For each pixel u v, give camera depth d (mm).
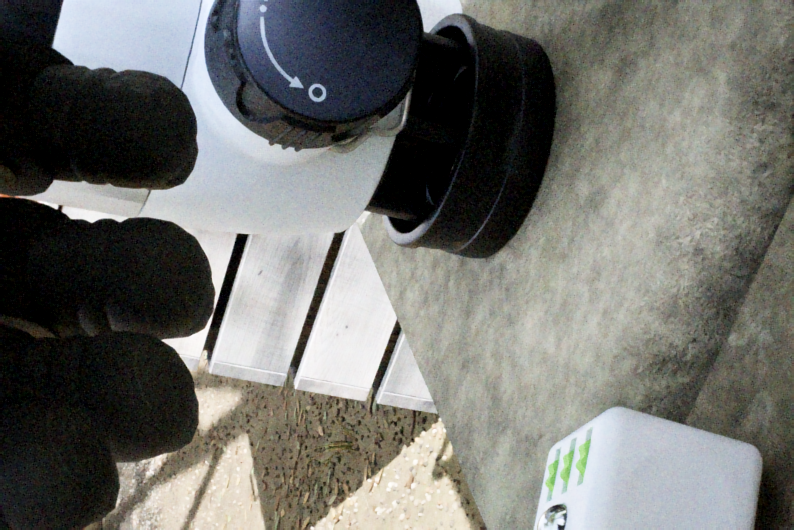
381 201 336
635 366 271
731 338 230
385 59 272
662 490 197
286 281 2009
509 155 324
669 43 276
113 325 107
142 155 110
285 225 325
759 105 245
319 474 2662
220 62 270
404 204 338
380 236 456
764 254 257
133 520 5517
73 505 79
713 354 268
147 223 108
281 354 2074
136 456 97
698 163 254
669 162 266
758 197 251
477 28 332
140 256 106
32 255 107
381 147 312
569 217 309
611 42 305
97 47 277
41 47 113
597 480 196
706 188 254
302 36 266
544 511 208
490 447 326
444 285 383
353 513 2578
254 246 1967
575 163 312
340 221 329
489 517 317
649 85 282
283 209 316
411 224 368
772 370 215
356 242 2002
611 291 281
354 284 2038
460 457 344
